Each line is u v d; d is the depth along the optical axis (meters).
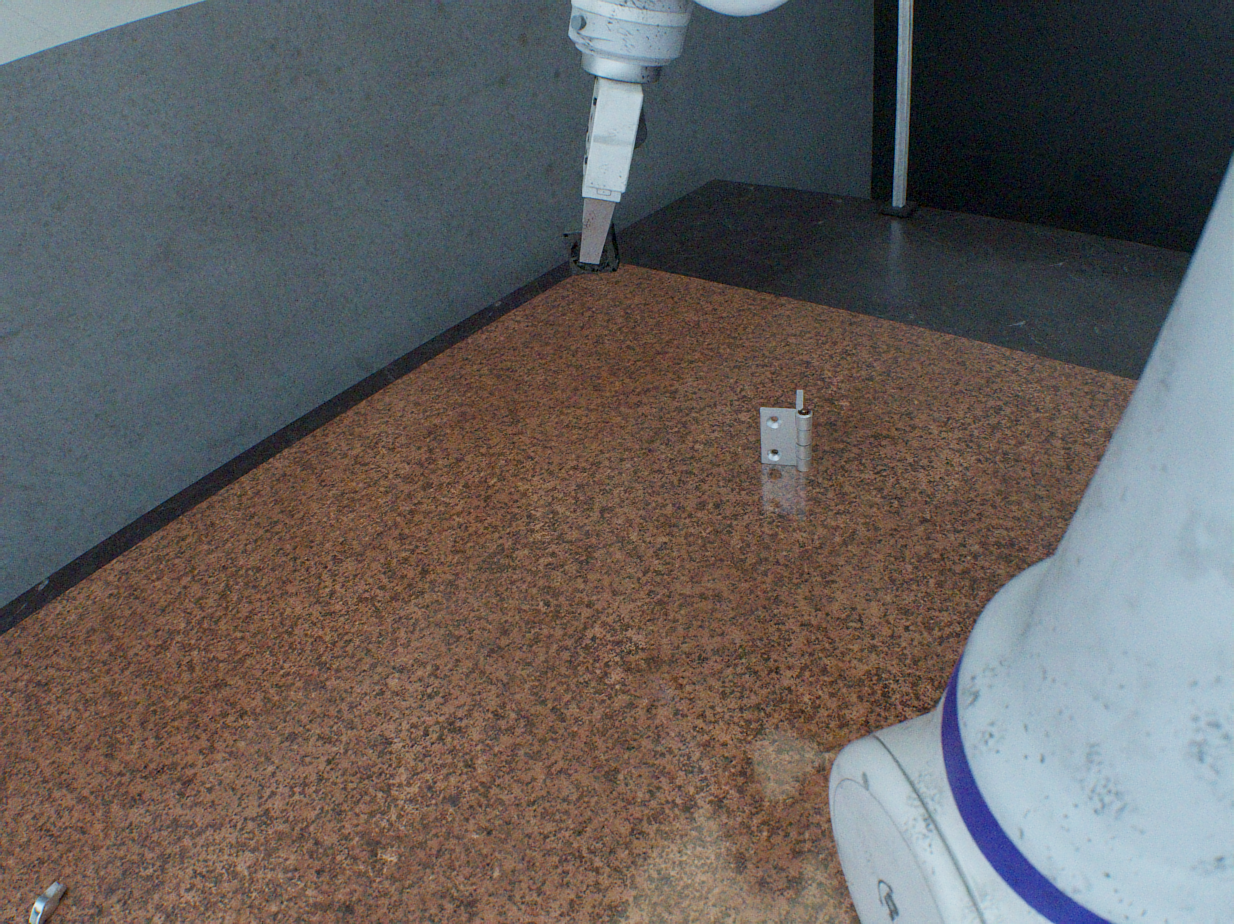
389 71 1.250
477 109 1.408
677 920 0.534
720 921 0.529
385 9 1.204
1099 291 1.156
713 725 0.661
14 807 0.672
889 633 0.710
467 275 1.518
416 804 0.638
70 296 0.994
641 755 0.648
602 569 0.833
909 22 1.290
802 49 2.148
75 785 0.688
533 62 1.466
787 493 0.887
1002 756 0.249
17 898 0.593
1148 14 1.887
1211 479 0.151
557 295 1.401
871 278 1.288
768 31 2.000
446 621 0.804
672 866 0.567
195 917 0.573
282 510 1.001
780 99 2.142
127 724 0.744
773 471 0.921
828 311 1.214
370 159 1.280
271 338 1.250
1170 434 0.164
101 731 0.739
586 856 0.583
